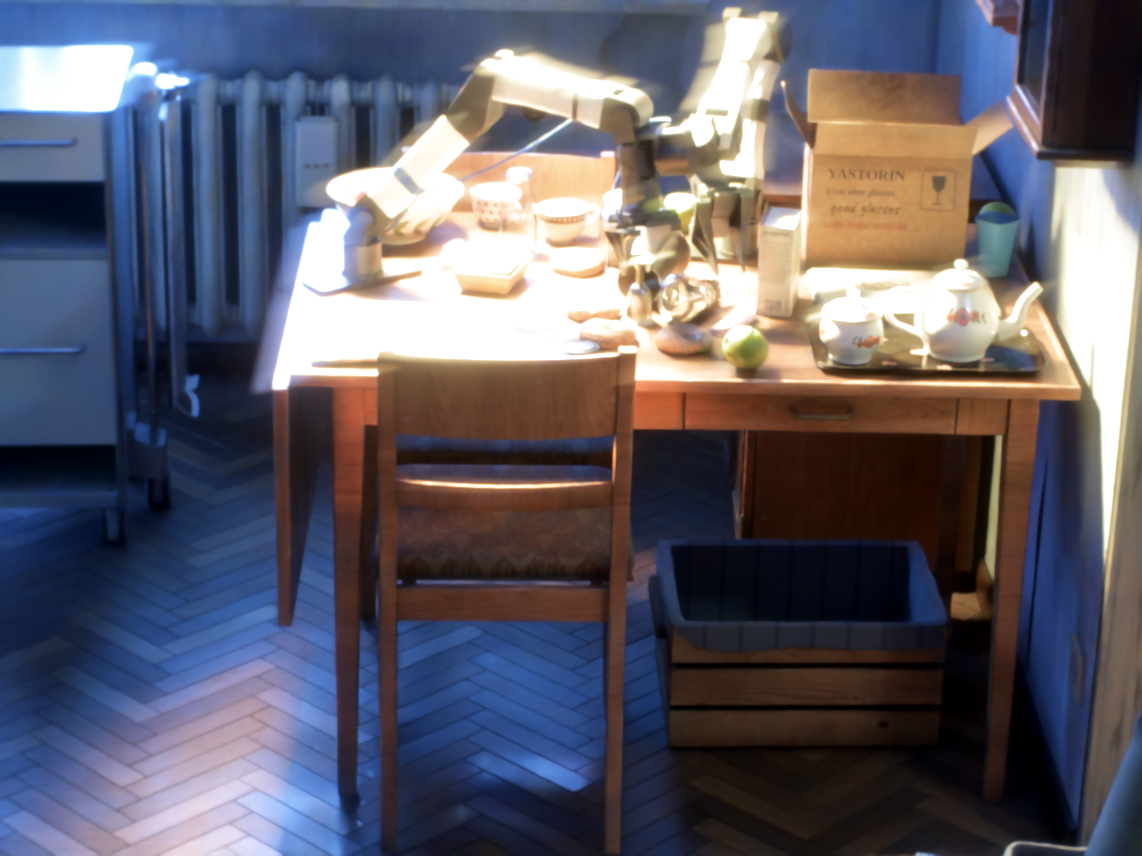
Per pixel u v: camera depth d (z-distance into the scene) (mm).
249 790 4664
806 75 6161
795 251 4594
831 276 4743
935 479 5366
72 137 5146
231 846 4500
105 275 5259
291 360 4408
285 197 6041
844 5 6102
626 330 4453
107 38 6041
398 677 5053
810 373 4388
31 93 5189
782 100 6181
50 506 5432
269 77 6096
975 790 4765
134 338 5699
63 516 5620
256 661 5086
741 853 4551
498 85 4460
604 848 4531
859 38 6134
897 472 5356
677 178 6239
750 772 4792
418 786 4701
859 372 4383
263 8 6034
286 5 5884
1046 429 4830
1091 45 4097
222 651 5116
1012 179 5191
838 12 6108
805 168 4921
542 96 4456
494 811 4637
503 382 4167
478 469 4710
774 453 5326
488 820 4610
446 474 4684
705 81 6154
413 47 6088
